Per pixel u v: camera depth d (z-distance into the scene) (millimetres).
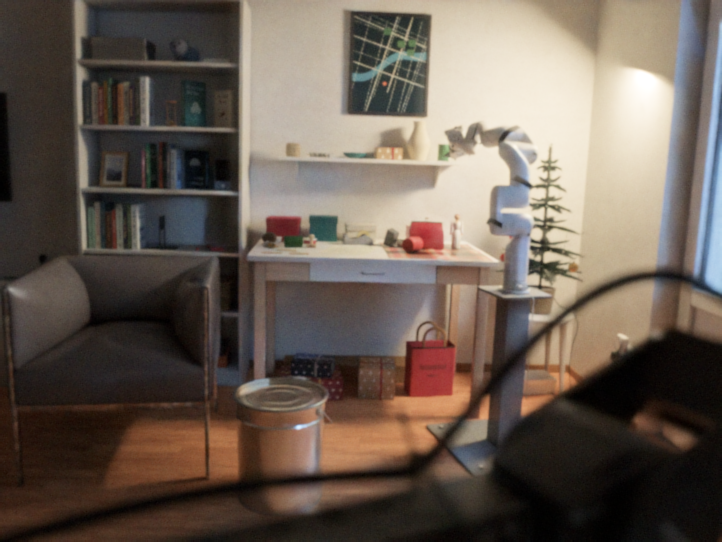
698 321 2631
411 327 3624
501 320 2607
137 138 3346
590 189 3458
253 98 3372
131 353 2284
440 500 261
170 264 2780
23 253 3454
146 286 2701
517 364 283
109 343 2325
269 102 3379
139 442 2635
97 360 2246
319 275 2855
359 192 3482
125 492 2237
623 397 346
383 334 3623
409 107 3401
